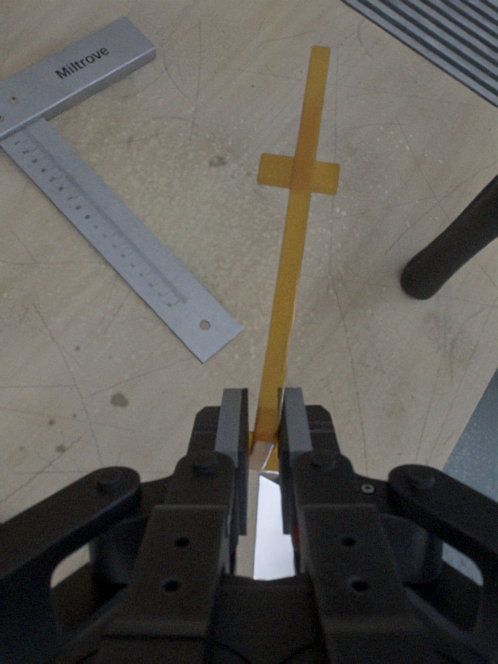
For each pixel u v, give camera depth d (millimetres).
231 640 77
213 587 78
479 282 472
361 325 438
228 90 493
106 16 497
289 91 505
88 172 433
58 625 102
